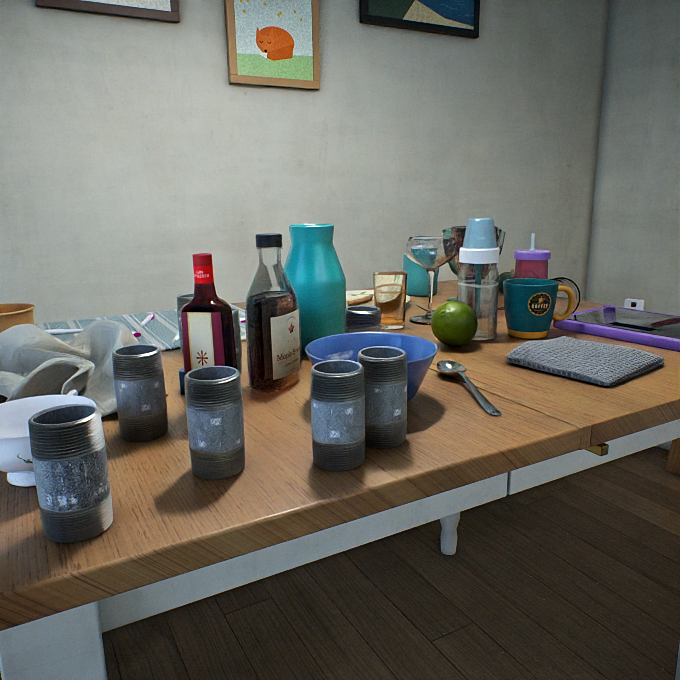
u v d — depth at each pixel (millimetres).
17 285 1531
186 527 441
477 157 2158
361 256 2008
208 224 1737
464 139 2115
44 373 671
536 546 1725
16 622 378
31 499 486
